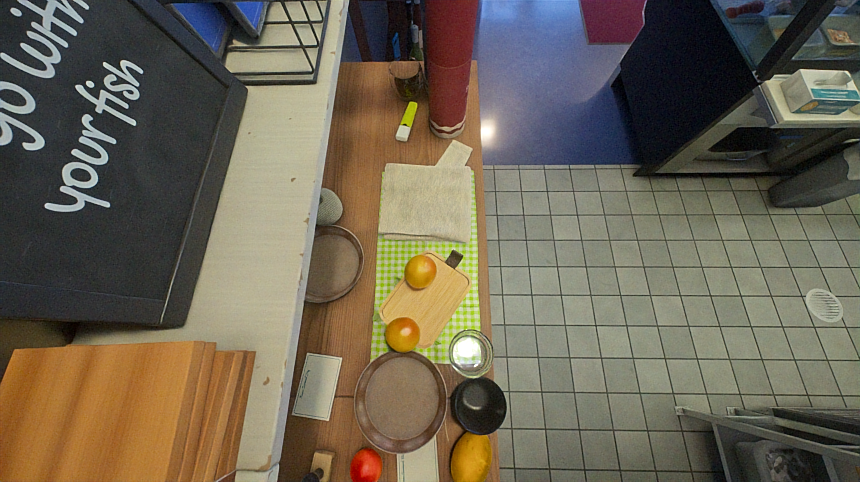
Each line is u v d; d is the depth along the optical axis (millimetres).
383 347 592
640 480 1246
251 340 276
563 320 1466
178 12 323
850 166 1323
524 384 1376
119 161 243
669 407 1332
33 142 199
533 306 1492
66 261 210
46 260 200
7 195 187
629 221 1631
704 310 1466
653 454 1275
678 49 1392
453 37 505
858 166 1297
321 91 373
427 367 570
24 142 195
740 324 1441
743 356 1394
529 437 1306
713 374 1372
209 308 286
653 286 1511
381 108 792
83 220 220
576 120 1863
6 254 184
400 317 536
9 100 190
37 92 202
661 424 1311
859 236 1572
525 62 2033
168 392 199
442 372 575
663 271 1535
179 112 292
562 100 1918
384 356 567
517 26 2150
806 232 1586
